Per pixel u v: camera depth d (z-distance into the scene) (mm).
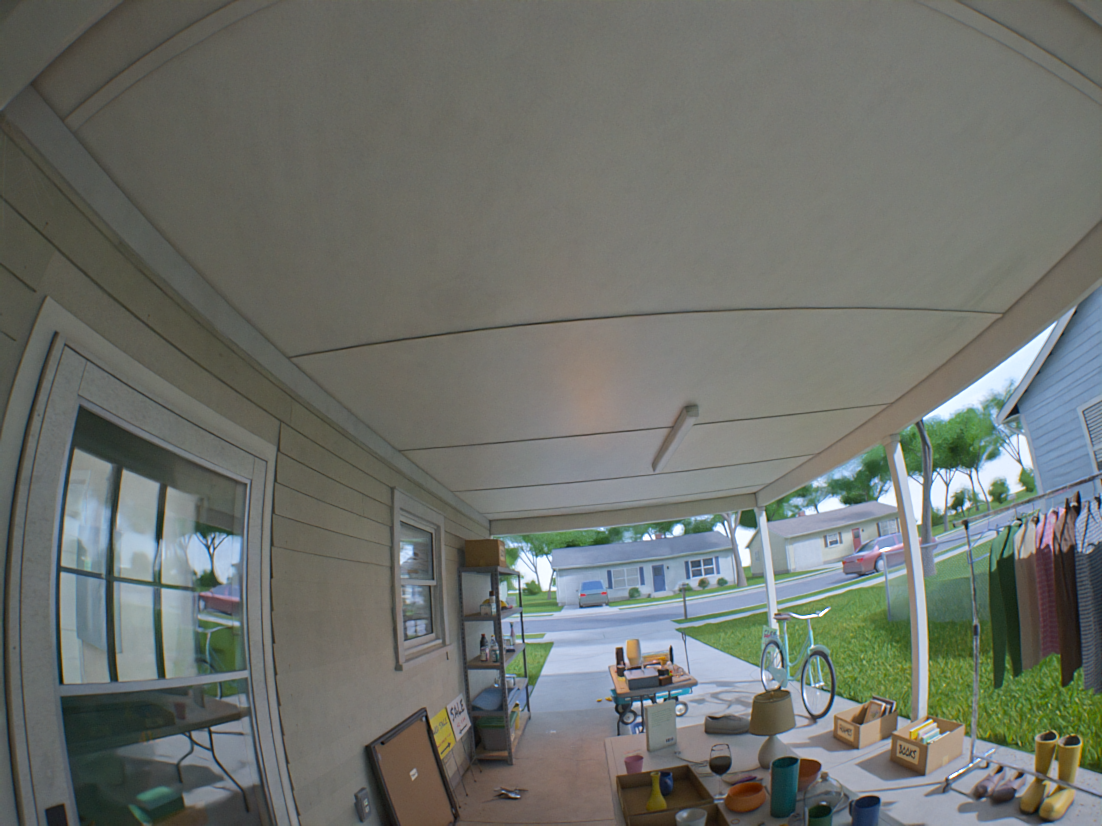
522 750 3421
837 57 573
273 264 1077
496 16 558
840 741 2282
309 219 955
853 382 2179
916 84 569
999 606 1123
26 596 377
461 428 2410
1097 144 453
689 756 1534
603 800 2287
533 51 635
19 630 340
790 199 987
